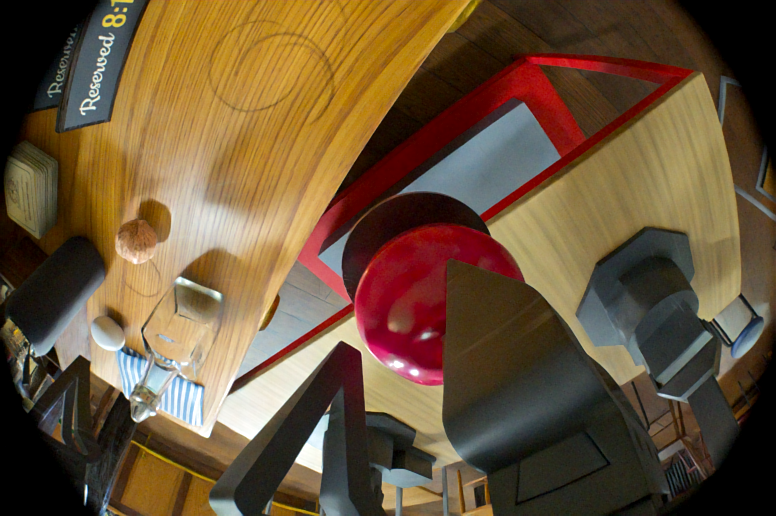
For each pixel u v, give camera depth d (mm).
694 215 342
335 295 1474
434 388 521
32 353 202
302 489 2895
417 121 1080
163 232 293
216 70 215
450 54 951
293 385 531
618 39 839
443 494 1728
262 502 70
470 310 65
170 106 228
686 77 256
